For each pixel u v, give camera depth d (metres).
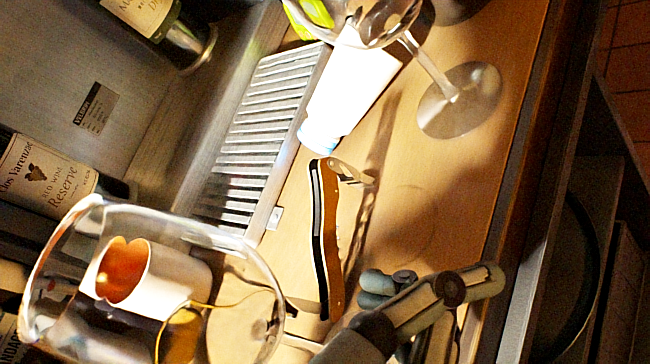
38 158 0.498
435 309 0.198
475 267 0.219
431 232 0.333
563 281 0.616
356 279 0.360
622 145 0.621
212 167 0.558
